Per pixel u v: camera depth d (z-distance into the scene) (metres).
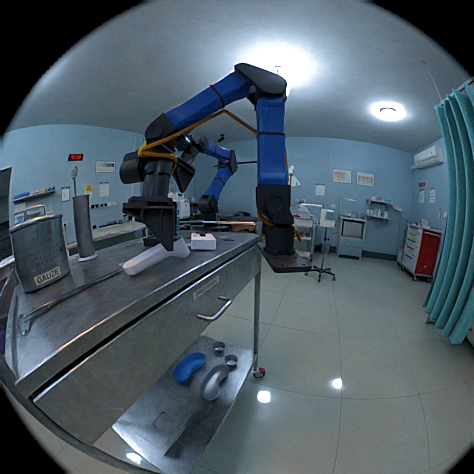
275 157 0.294
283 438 0.534
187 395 0.563
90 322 0.126
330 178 3.366
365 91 1.161
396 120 1.513
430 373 0.648
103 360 0.122
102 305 0.161
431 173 1.868
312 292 2.007
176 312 0.251
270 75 0.211
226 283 0.412
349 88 1.219
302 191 3.667
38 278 0.144
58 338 0.085
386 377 0.778
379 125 1.894
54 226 0.181
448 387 0.444
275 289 2.082
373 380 0.788
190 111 0.244
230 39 0.618
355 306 1.672
